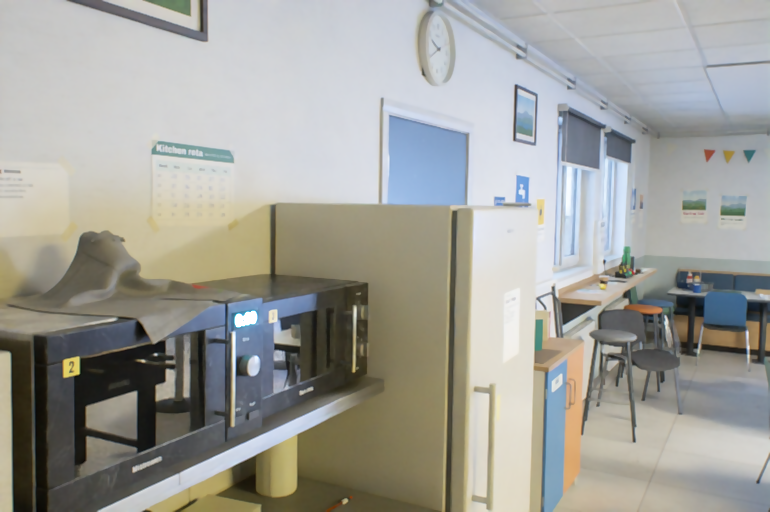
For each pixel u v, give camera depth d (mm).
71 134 1491
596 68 4992
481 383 1901
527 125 4302
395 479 1943
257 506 1782
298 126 2206
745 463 4723
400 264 1896
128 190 1629
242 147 1975
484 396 1928
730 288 8518
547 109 4697
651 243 8971
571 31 3961
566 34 4002
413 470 1914
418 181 3000
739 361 7803
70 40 1479
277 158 2119
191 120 1796
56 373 1017
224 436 1346
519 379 2210
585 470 4526
